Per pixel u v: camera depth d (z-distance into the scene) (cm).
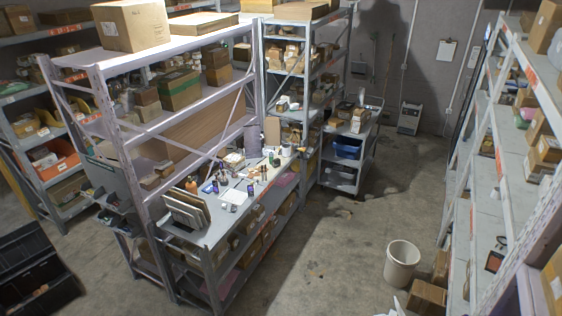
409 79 477.7
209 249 197.2
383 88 504.2
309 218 344.7
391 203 362.7
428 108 485.5
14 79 295.8
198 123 254.6
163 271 236.3
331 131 331.0
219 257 223.7
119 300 263.6
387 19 450.8
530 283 93.5
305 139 308.6
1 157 299.1
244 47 315.9
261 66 291.0
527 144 171.3
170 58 416.4
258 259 274.5
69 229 336.3
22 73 283.9
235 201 236.0
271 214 275.7
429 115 490.0
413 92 484.5
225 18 241.8
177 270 265.9
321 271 285.5
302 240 317.8
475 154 244.7
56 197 319.9
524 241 103.5
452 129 483.5
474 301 139.9
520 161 157.1
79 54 186.0
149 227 208.5
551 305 84.7
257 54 286.5
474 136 359.9
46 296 244.4
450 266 210.7
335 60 332.5
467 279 189.8
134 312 254.2
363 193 379.3
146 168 238.0
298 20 270.8
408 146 471.4
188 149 231.7
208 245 200.0
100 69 157.1
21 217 353.5
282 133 358.0
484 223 181.3
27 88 270.2
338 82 372.3
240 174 263.1
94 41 357.2
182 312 253.9
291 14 270.9
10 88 258.5
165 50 190.5
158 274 262.7
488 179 217.2
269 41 332.6
